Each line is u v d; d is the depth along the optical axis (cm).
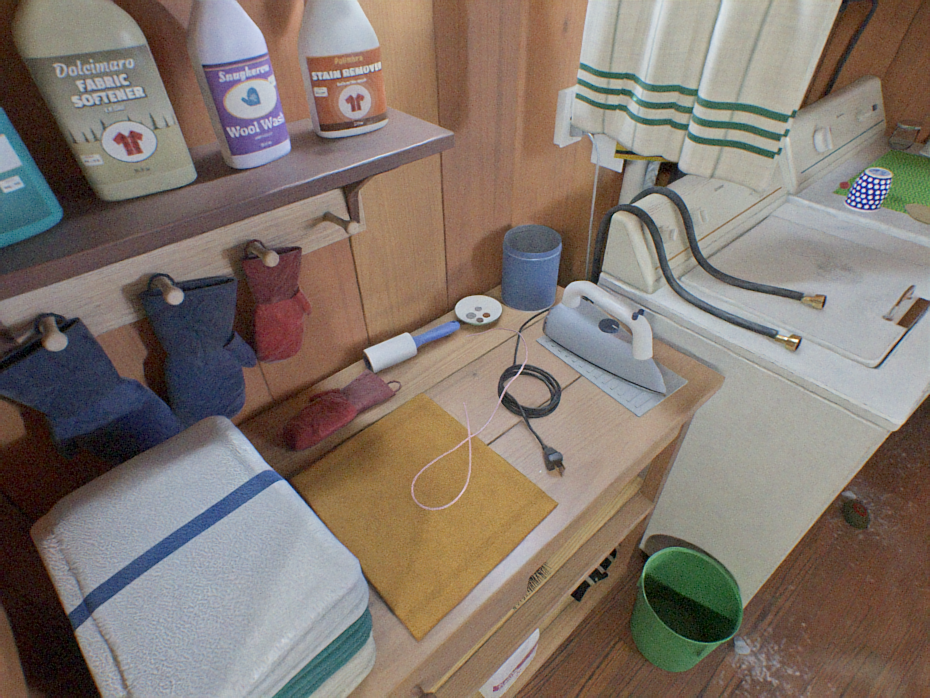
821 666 143.1
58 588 54.7
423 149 69.1
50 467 78.0
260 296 81.5
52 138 59.4
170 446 67.0
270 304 82.9
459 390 102.0
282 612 50.9
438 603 71.1
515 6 92.0
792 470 109.8
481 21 88.9
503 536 78.2
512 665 120.4
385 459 89.4
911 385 95.8
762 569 129.4
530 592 114.7
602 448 90.7
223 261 77.5
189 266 74.5
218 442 67.2
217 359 80.2
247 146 61.1
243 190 58.4
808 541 169.5
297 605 51.3
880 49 182.4
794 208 147.6
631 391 100.3
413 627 68.9
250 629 50.1
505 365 107.0
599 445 91.2
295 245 84.1
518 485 84.8
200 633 50.0
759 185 67.7
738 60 62.6
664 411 96.8
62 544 57.4
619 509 129.5
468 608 71.1
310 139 70.1
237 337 82.0
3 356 65.1
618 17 72.6
